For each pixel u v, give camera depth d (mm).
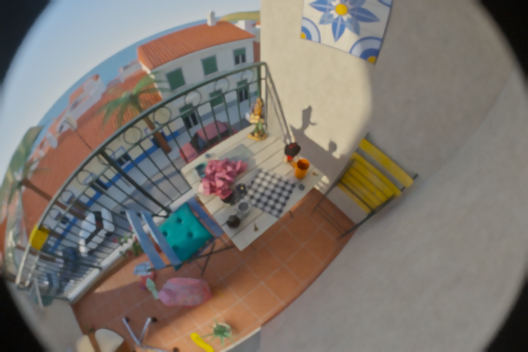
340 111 854
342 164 1104
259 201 792
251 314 1018
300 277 1191
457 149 370
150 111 704
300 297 1002
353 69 616
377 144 778
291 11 576
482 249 91
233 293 1115
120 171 766
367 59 518
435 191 457
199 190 782
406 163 673
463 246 161
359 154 929
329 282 849
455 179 332
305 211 1515
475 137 244
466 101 232
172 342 777
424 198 529
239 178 867
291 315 790
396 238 563
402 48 353
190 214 967
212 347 812
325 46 631
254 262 1266
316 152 1256
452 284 128
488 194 128
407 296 244
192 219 948
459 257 156
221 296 1094
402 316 200
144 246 586
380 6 270
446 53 197
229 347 828
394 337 160
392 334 174
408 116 534
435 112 400
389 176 817
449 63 214
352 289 553
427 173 578
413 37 275
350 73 644
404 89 474
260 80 1118
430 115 430
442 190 401
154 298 1003
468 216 190
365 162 854
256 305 1063
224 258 1277
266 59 993
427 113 439
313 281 1103
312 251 1311
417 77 385
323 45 634
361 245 919
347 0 344
